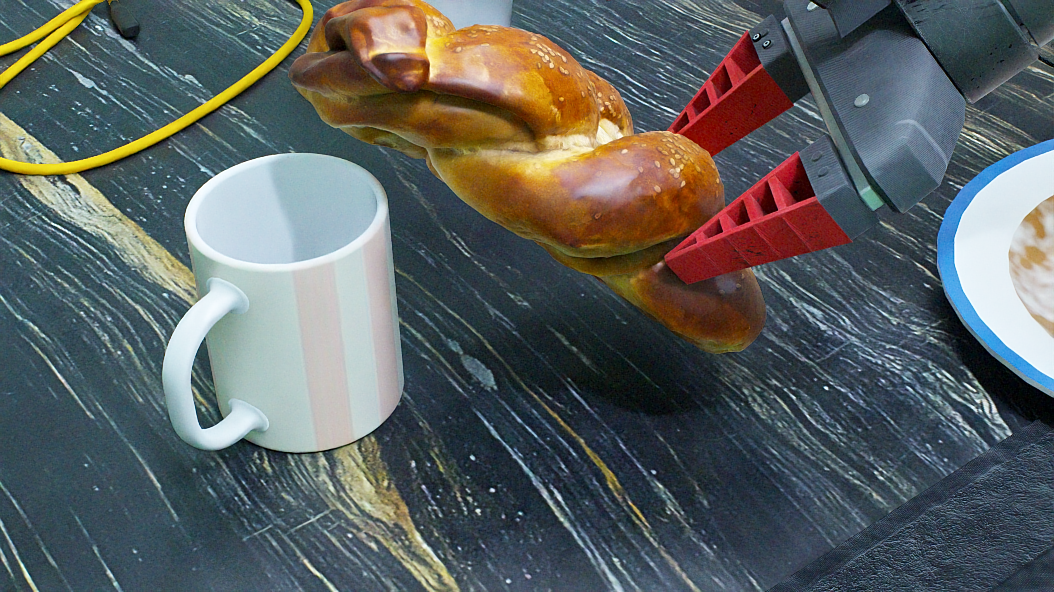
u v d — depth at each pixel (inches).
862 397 27.78
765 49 26.02
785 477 26.32
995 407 27.51
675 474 26.43
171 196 33.00
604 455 26.82
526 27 38.14
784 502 25.88
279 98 35.89
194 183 33.35
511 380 28.34
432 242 31.56
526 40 24.14
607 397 27.93
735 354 28.75
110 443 27.31
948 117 22.60
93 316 30.00
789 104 26.13
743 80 25.90
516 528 25.57
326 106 24.18
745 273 25.13
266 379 25.95
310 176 27.11
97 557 25.29
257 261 27.90
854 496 25.95
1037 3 22.67
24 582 24.92
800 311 29.65
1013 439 26.65
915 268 30.57
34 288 30.71
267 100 35.84
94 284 30.76
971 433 27.03
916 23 22.93
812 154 23.14
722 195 24.71
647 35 37.71
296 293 24.83
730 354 28.75
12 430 27.62
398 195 32.84
